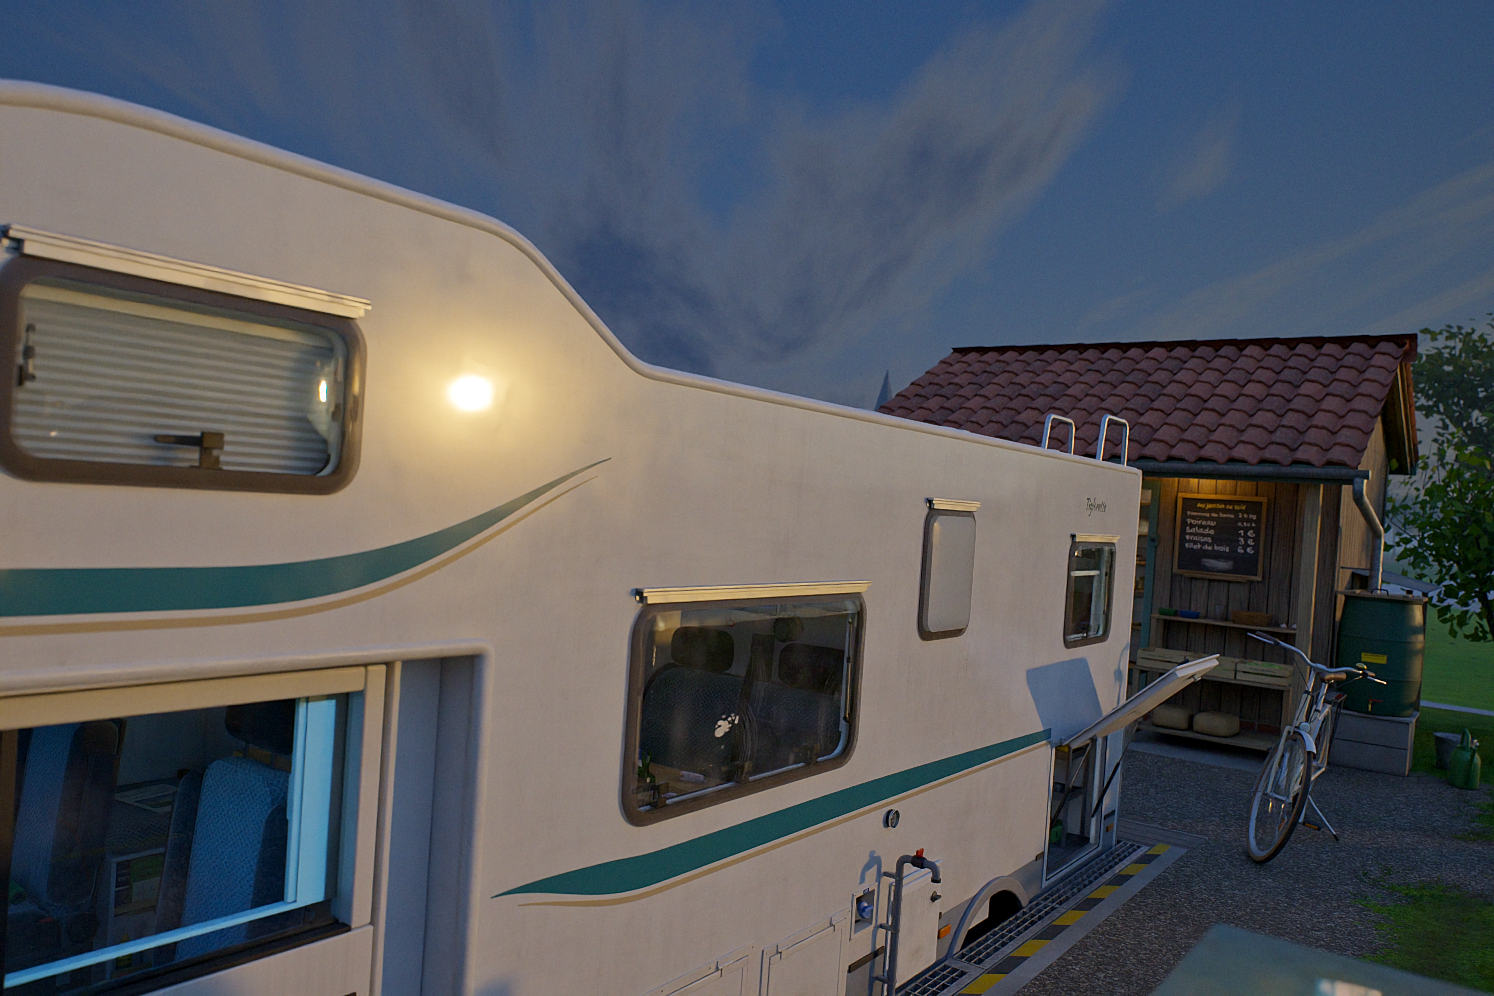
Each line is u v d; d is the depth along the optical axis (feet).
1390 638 25.859
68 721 5.712
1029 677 15.306
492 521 7.362
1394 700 25.900
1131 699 15.611
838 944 11.418
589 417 8.043
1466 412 83.522
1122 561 18.353
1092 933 14.633
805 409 10.333
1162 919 15.327
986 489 13.755
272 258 5.997
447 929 7.507
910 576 12.252
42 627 5.178
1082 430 29.186
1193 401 29.524
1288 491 27.669
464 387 7.108
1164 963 13.771
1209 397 29.648
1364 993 3.364
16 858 10.206
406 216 6.673
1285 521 27.688
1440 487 35.539
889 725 12.069
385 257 6.572
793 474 10.244
